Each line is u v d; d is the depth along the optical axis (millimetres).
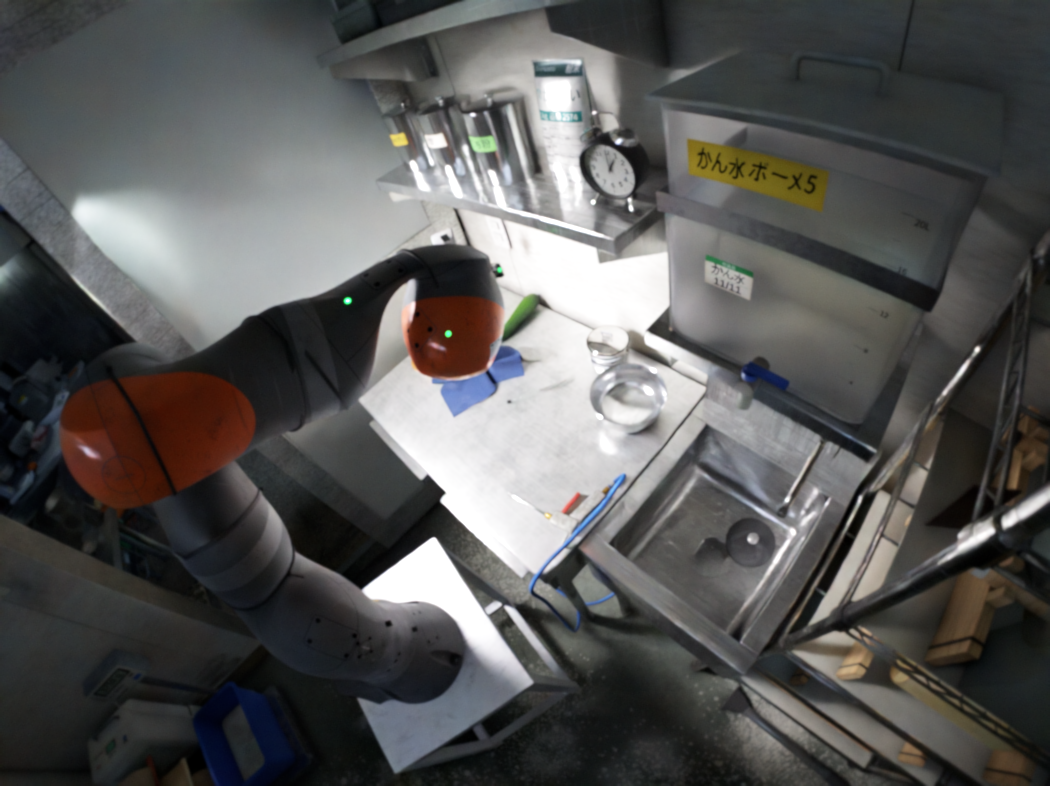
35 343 2318
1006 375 283
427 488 1867
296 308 411
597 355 1061
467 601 930
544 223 665
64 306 2394
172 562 2131
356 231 1135
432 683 781
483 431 1127
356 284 447
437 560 1008
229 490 430
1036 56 222
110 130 595
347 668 541
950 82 282
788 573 734
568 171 674
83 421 256
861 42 334
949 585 398
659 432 999
